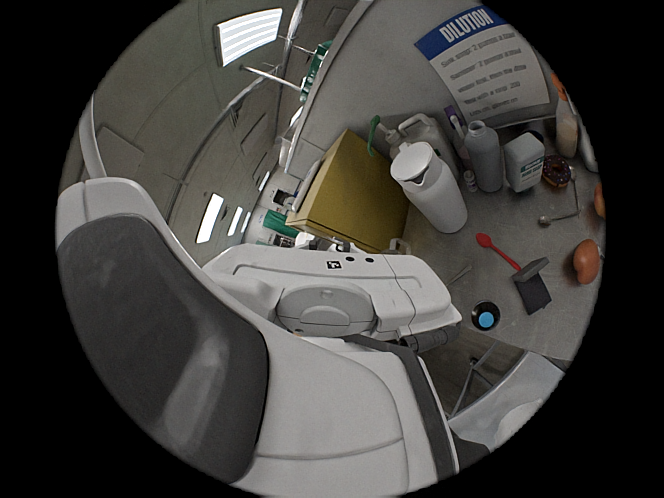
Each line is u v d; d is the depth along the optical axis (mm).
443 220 270
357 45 143
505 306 121
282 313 69
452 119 176
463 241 275
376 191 513
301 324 72
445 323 56
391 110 319
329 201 425
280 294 66
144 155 423
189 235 1768
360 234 485
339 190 439
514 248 141
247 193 4800
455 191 209
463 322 194
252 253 104
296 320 70
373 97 297
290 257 106
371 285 83
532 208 104
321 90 319
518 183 118
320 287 60
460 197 227
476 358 337
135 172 375
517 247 134
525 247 115
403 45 107
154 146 494
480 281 200
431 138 244
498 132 152
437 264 328
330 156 474
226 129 1552
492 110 120
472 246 247
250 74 1061
